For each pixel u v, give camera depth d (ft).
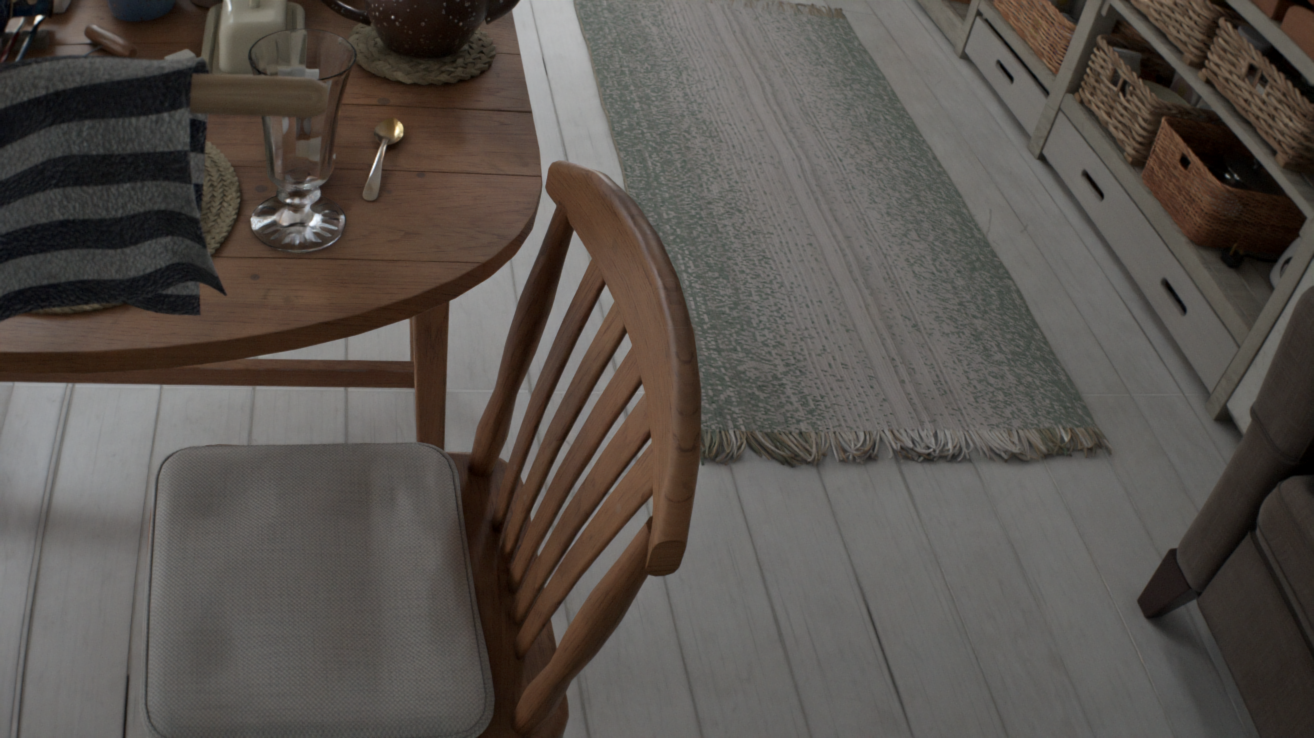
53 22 3.937
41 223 1.657
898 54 10.802
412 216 3.432
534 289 3.643
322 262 3.204
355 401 6.181
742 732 5.137
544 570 3.426
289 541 3.547
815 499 6.304
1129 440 7.205
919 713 5.376
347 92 3.875
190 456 3.743
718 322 7.221
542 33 9.687
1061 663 5.746
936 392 7.133
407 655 3.373
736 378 6.872
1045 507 6.594
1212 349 7.588
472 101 3.970
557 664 3.068
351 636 3.353
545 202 7.856
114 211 1.660
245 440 5.822
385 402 6.220
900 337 7.475
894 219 8.513
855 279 7.853
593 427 3.295
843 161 8.992
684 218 7.980
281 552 3.508
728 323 7.231
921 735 5.282
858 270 7.931
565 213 3.507
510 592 3.722
